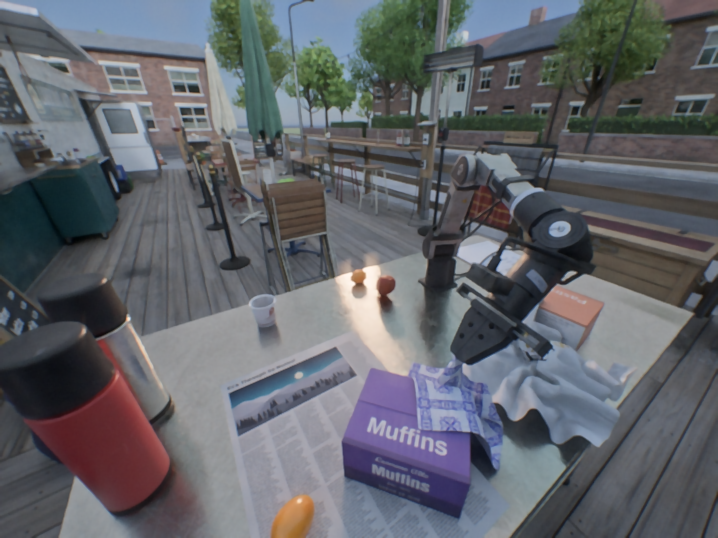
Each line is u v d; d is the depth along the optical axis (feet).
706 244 5.946
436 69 9.933
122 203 16.941
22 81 11.477
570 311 1.980
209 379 1.805
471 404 1.328
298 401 1.659
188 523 1.155
